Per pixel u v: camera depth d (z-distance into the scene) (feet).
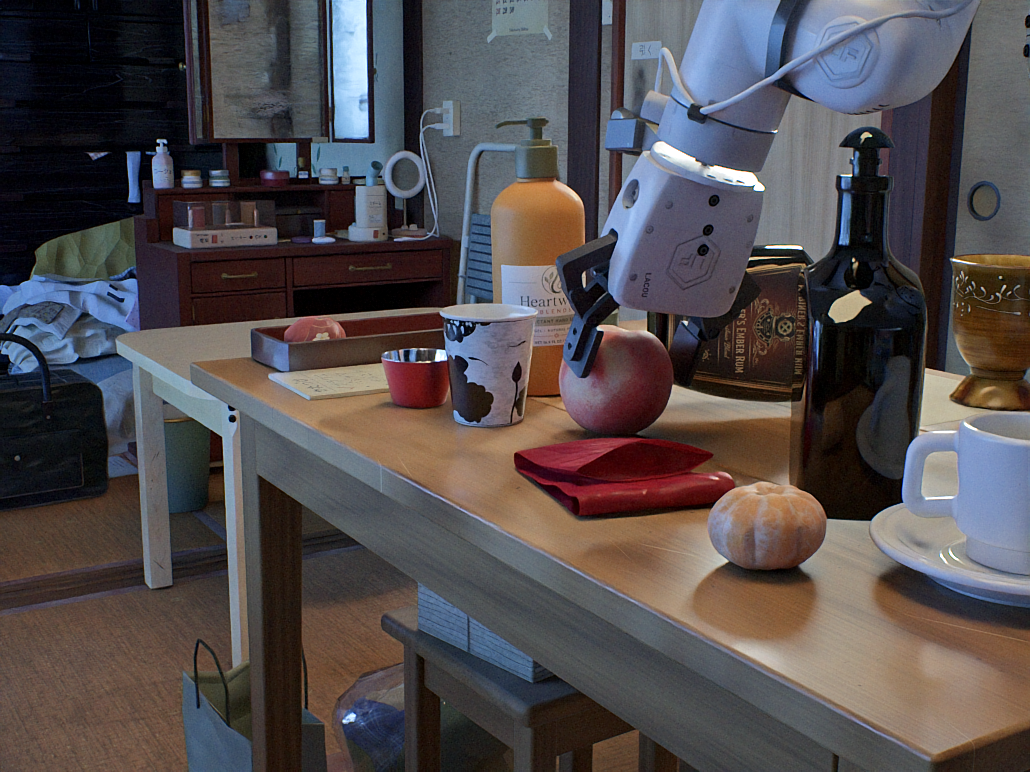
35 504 10.075
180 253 10.378
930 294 7.253
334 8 11.800
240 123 11.632
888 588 2.096
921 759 1.555
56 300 13.483
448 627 4.023
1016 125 6.750
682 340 3.079
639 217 2.753
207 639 7.571
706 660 1.900
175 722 6.525
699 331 3.033
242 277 10.594
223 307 10.653
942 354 7.327
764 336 3.329
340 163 13.990
